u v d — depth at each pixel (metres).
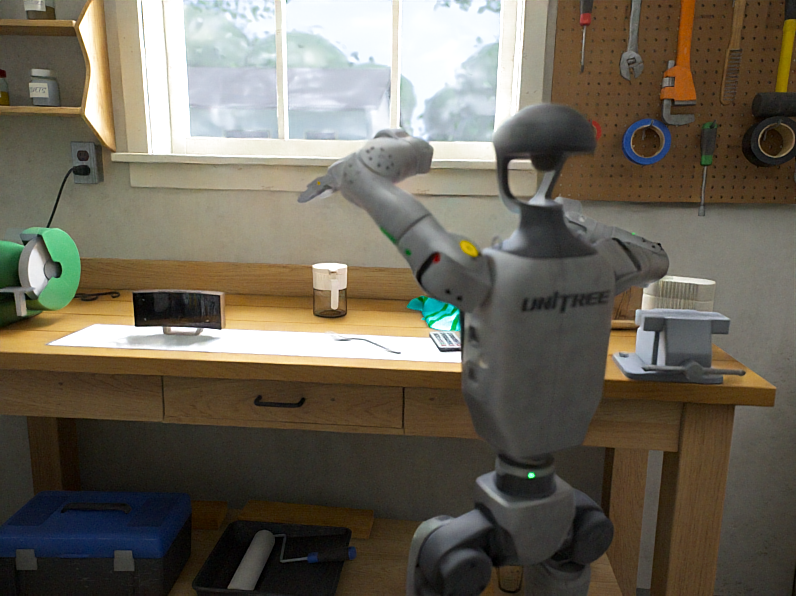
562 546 0.968
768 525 1.827
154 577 1.492
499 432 0.875
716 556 1.244
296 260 1.803
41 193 1.835
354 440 1.899
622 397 1.158
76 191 1.824
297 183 1.744
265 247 1.804
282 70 1.822
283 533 1.725
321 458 1.921
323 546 1.660
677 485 1.223
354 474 1.921
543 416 0.872
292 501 1.960
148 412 1.311
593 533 0.993
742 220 1.666
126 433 1.966
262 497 1.967
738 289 1.702
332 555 1.562
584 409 0.903
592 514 1.002
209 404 1.293
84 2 1.715
